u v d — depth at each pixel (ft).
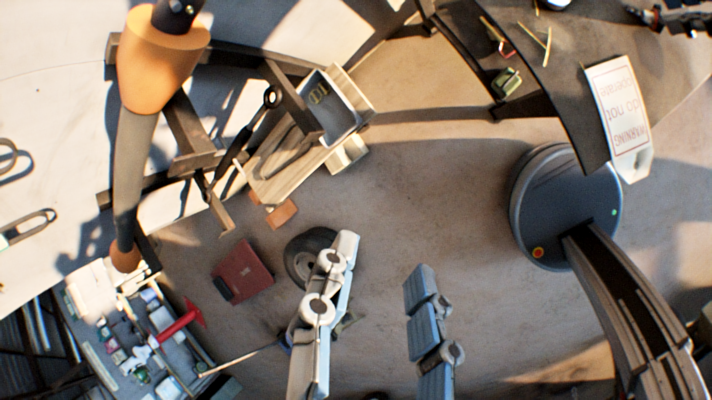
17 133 0.519
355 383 6.723
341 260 0.406
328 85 2.895
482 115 3.145
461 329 4.508
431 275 0.485
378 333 5.475
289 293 6.290
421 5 2.082
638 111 0.461
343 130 3.035
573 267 2.161
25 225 0.947
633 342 0.812
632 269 1.247
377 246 4.660
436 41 3.007
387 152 3.965
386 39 3.251
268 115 3.365
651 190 2.056
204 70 1.741
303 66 2.497
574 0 0.438
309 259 4.698
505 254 3.667
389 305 5.039
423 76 3.295
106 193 1.850
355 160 4.020
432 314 0.393
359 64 3.608
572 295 3.270
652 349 0.630
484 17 2.132
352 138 3.820
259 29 1.730
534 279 3.549
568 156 2.144
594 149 0.623
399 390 6.029
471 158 3.436
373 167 4.157
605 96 0.527
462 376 4.932
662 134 1.673
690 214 1.559
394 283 4.791
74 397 7.753
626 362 0.789
